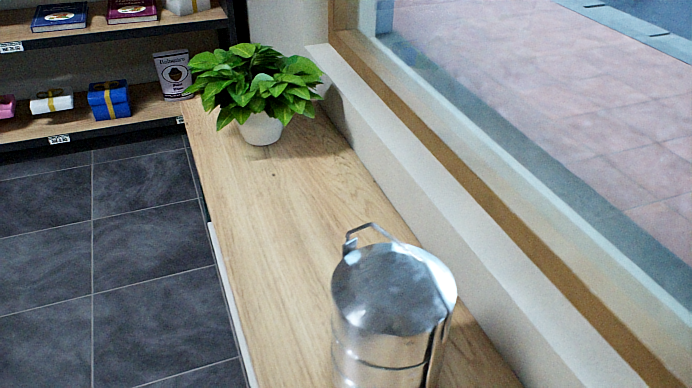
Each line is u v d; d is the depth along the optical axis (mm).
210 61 1083
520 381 707
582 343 628
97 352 1314
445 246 833
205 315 1411
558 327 646
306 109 1063
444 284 588
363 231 934
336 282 591
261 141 1140
